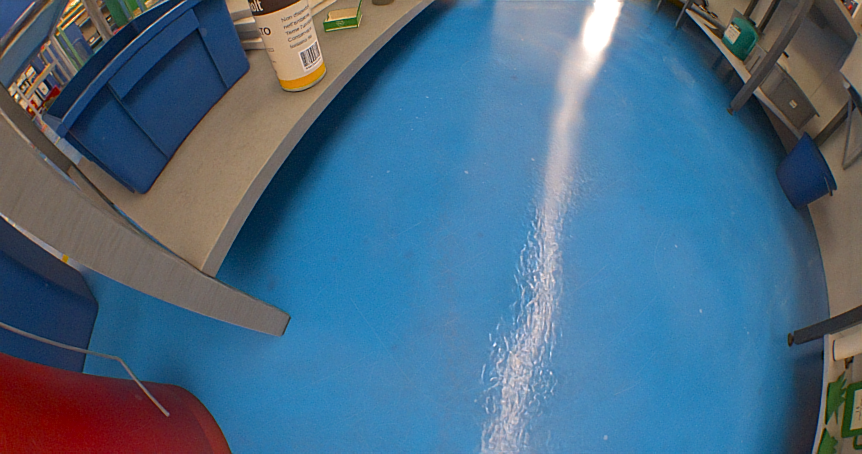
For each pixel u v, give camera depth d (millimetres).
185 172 273
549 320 431
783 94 500
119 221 133
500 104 631
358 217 502
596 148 586
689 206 532
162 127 250
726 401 338
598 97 673
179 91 252
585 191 534
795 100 462
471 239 487
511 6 929
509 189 530
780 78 462
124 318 397
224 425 342
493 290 451
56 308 254
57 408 79
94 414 128
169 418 249
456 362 406
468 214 506
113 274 123
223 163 276
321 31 401
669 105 703
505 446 351
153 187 266
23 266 162
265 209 508
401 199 517
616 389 379
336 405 374
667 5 1548
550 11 941
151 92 211
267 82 339
